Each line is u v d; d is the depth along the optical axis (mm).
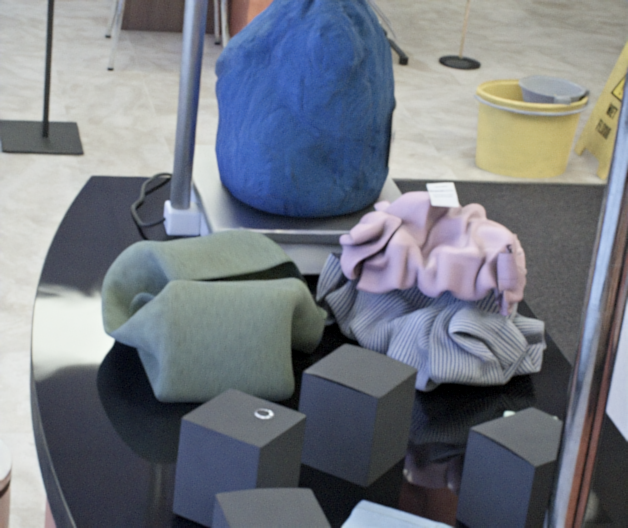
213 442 1875
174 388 2160
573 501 1632
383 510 1982
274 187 2491
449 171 5799
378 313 2333
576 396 1594
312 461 2062
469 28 7521
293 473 1940
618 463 2150
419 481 2059
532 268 5094
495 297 2328
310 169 2508
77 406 2143
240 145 2509
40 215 5084
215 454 1878
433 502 2018
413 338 2280
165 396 2162
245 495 1755
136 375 2235
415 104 6442
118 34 6401
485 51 7209
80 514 1917
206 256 2308
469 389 2296
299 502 1755
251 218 2538
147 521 1917
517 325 2338
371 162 2566
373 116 2541
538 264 5127
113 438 2079
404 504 2007
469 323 2239
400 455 2098
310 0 2511
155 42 6840
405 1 7841
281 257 2325
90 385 2197
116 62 6544
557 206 5596
